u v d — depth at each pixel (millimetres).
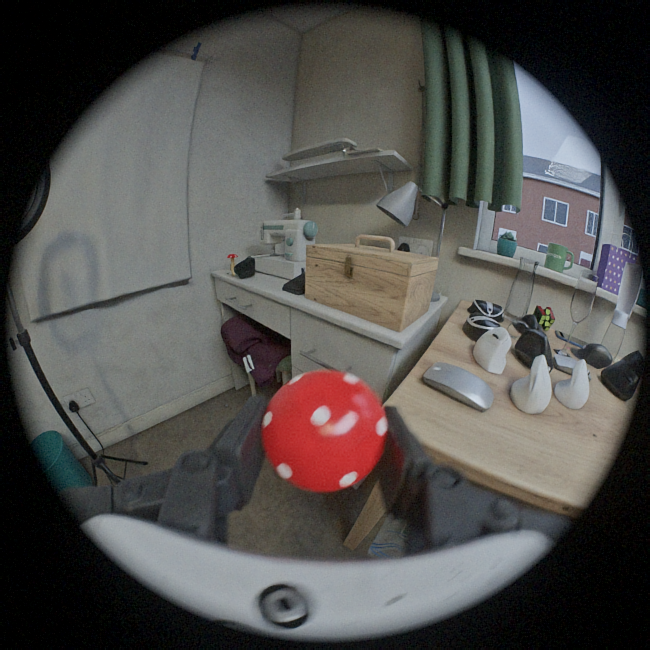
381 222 899
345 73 702
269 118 899
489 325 406
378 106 699
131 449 748
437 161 538
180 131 600
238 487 59
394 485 62
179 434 913
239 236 1063
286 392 85
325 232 1111
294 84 884
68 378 546
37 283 371
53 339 477
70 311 527
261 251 1200
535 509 150
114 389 739
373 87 667
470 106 468
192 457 53
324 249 553
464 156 480
